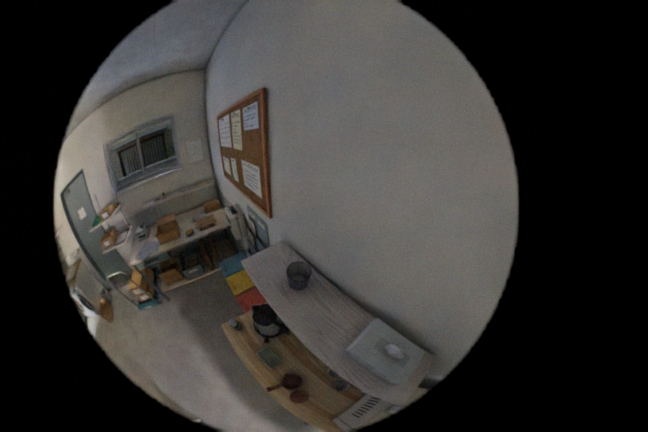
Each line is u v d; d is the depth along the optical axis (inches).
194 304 52.58
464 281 3.37
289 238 22.95
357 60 5.85
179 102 41.68
